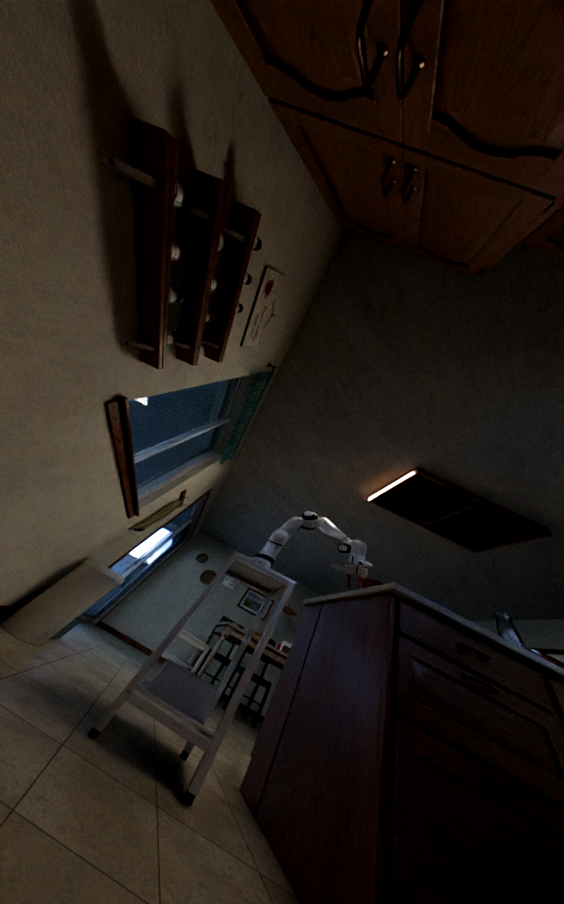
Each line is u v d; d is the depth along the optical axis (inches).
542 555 86.59
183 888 16.20
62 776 19.60
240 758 49.91
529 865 20.88
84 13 13.04
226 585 177.74
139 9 14.24
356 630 39.32
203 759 27.79
